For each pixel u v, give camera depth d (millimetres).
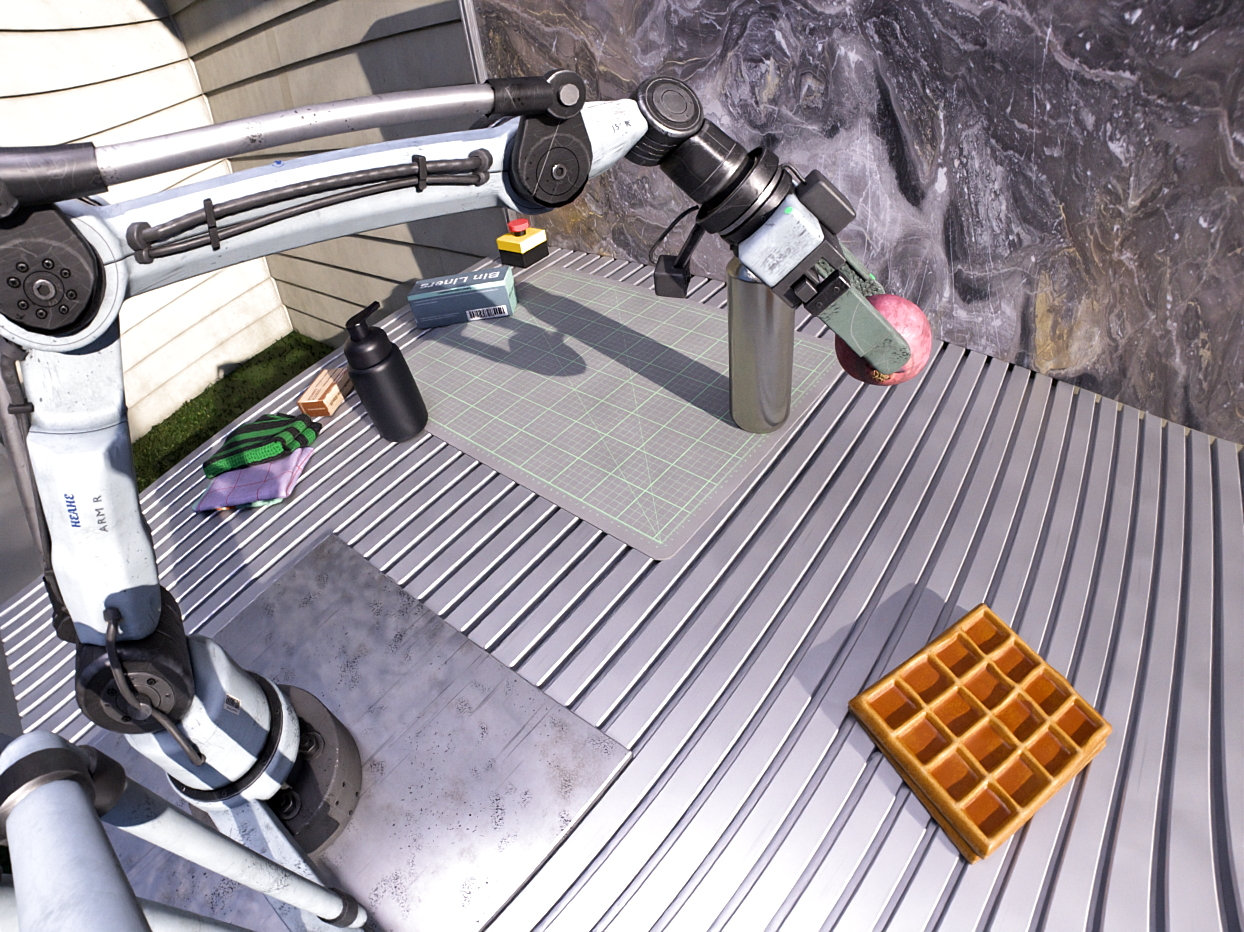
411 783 477
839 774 452
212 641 398
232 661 399
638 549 646
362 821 454
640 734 505
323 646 588
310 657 580
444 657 567
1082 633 506
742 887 410
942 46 600
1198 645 456
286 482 771
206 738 349
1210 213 524
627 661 556
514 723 511
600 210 1113
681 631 586
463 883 413
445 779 478
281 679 563
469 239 1586
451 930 385
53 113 1695
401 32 1258
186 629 634
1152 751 401
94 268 205
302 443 841
